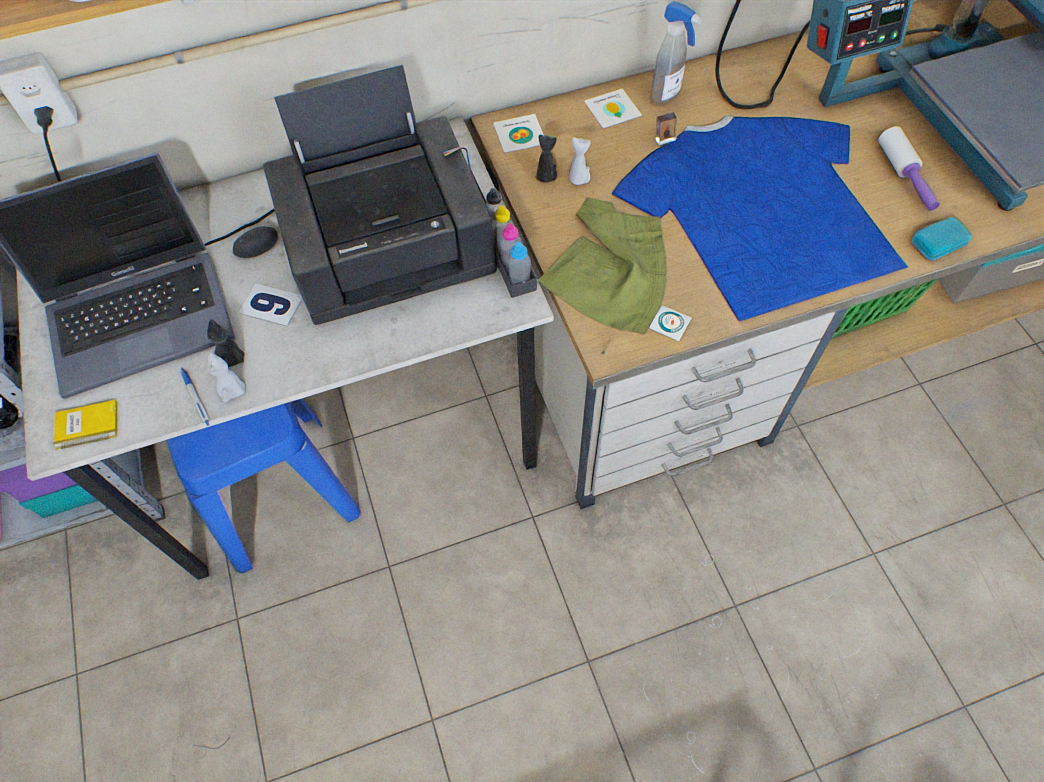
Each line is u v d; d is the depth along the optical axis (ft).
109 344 5.055
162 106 5.205
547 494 7.197
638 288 5.250
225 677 6.475
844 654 6.460
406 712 6.314
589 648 6.526
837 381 7.708
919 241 5.353
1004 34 6.467
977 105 5.530
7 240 4.866
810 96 6.158
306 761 6.155
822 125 5.981
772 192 5.661
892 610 6.624
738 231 5.493
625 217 5.570
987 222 5.506
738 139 5.922
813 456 7.325
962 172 5.738
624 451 6.155
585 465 6.333
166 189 5.037
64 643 6.635
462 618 6.668
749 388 5.966
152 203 5.059
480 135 6.025
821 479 7.212
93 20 4.618
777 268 5.329
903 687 6.326
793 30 6.534
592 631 6.593
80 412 4.851
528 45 5.780
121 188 4.928
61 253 5.041
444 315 5.178
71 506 6.693
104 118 5.137
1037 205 5.572
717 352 5.281
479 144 6.402
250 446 5.844
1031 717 6.198
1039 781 5.978
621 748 6.153
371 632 6.627
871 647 6.482
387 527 7.076
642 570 6.836
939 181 5.701
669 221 5.571
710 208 5.600
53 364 5.057
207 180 5.802
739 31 6.347
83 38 4.682
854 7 5.122
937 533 6.941
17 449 5.799
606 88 6.250
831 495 7.134
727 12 6.148
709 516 7.062
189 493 5.922
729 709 6.274
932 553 6.854
